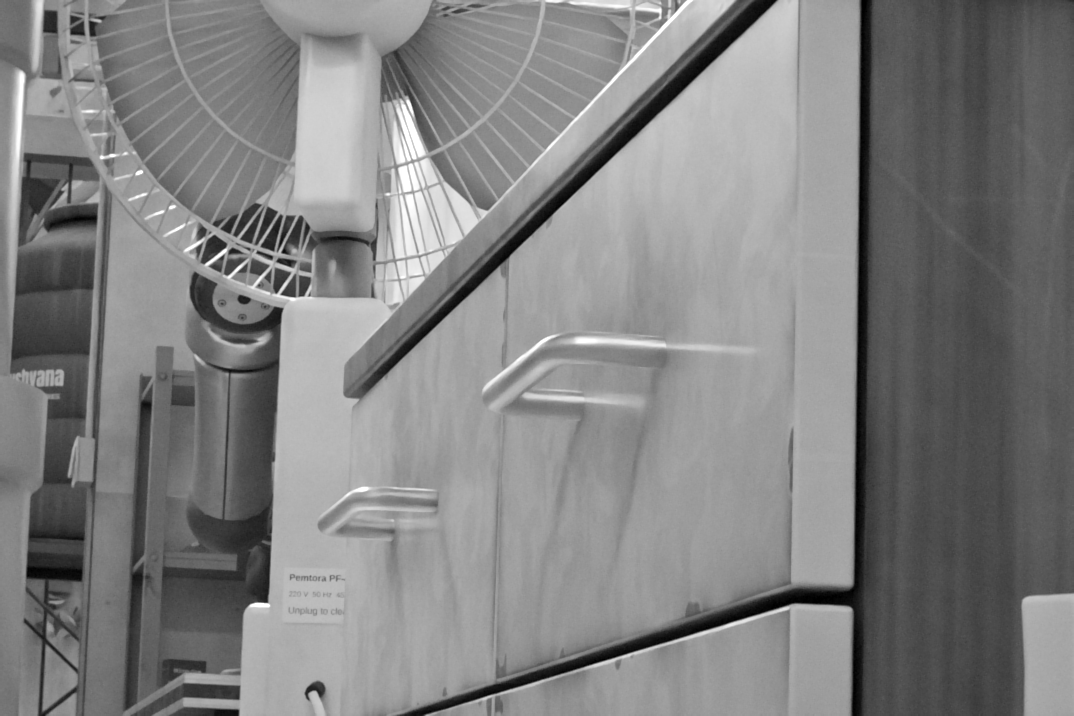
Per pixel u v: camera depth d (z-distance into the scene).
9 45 1.070
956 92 0.845
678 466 0.936
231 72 2.159
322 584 2.009
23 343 8.555
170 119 2.158
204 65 2.158
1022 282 0.840
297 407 2.032
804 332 0.826
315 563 2.013
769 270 0.854
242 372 3.229
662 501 0.952
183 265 5.804
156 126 2.158
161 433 5.394
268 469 3.368
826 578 0.816
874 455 0.823
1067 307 0.841
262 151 2.096
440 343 1.349
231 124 2.104
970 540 0.824
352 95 2.011
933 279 0.835
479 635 1.220
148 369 5.757
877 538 0.819
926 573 0.820
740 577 0.861
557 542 1.093
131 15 2.160
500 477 1.204
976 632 0.820
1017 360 0.836
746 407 0.867
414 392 1.406
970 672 0.818
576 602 1.058
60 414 8.457
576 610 1.057
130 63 2.160
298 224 3.179
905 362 0.829
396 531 1.429
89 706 5.630
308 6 1.973
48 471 8.433
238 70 2.159
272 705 2.000
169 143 2.158
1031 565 0.827
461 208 3.009
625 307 1.017
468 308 1.290
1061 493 0.832
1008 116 0.847
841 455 0.823
